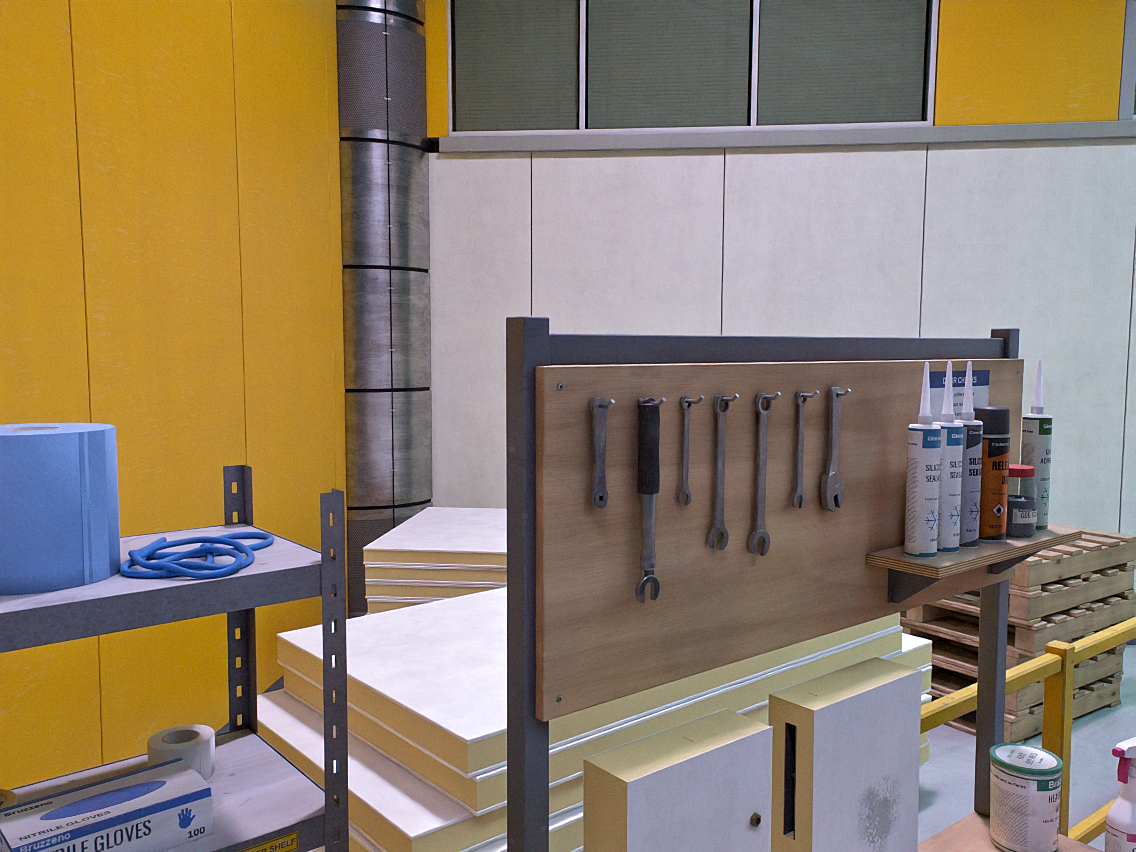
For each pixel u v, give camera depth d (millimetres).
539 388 1145
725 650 1382
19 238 2911
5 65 2854
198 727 1514
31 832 1183
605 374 1200
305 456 5192
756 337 1422
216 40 4153
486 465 6152
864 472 1572
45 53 3032
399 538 4700
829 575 1530
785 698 1360
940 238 5784
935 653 4728
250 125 4483
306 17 5166
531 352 1147
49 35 3051
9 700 2895
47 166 3039
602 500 1193
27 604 1125
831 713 1340
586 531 1197
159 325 3699
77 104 3192
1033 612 4302
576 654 1201
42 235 3015
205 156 4056
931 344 1726
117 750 3463
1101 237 5704
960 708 2024
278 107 4801
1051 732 2348
